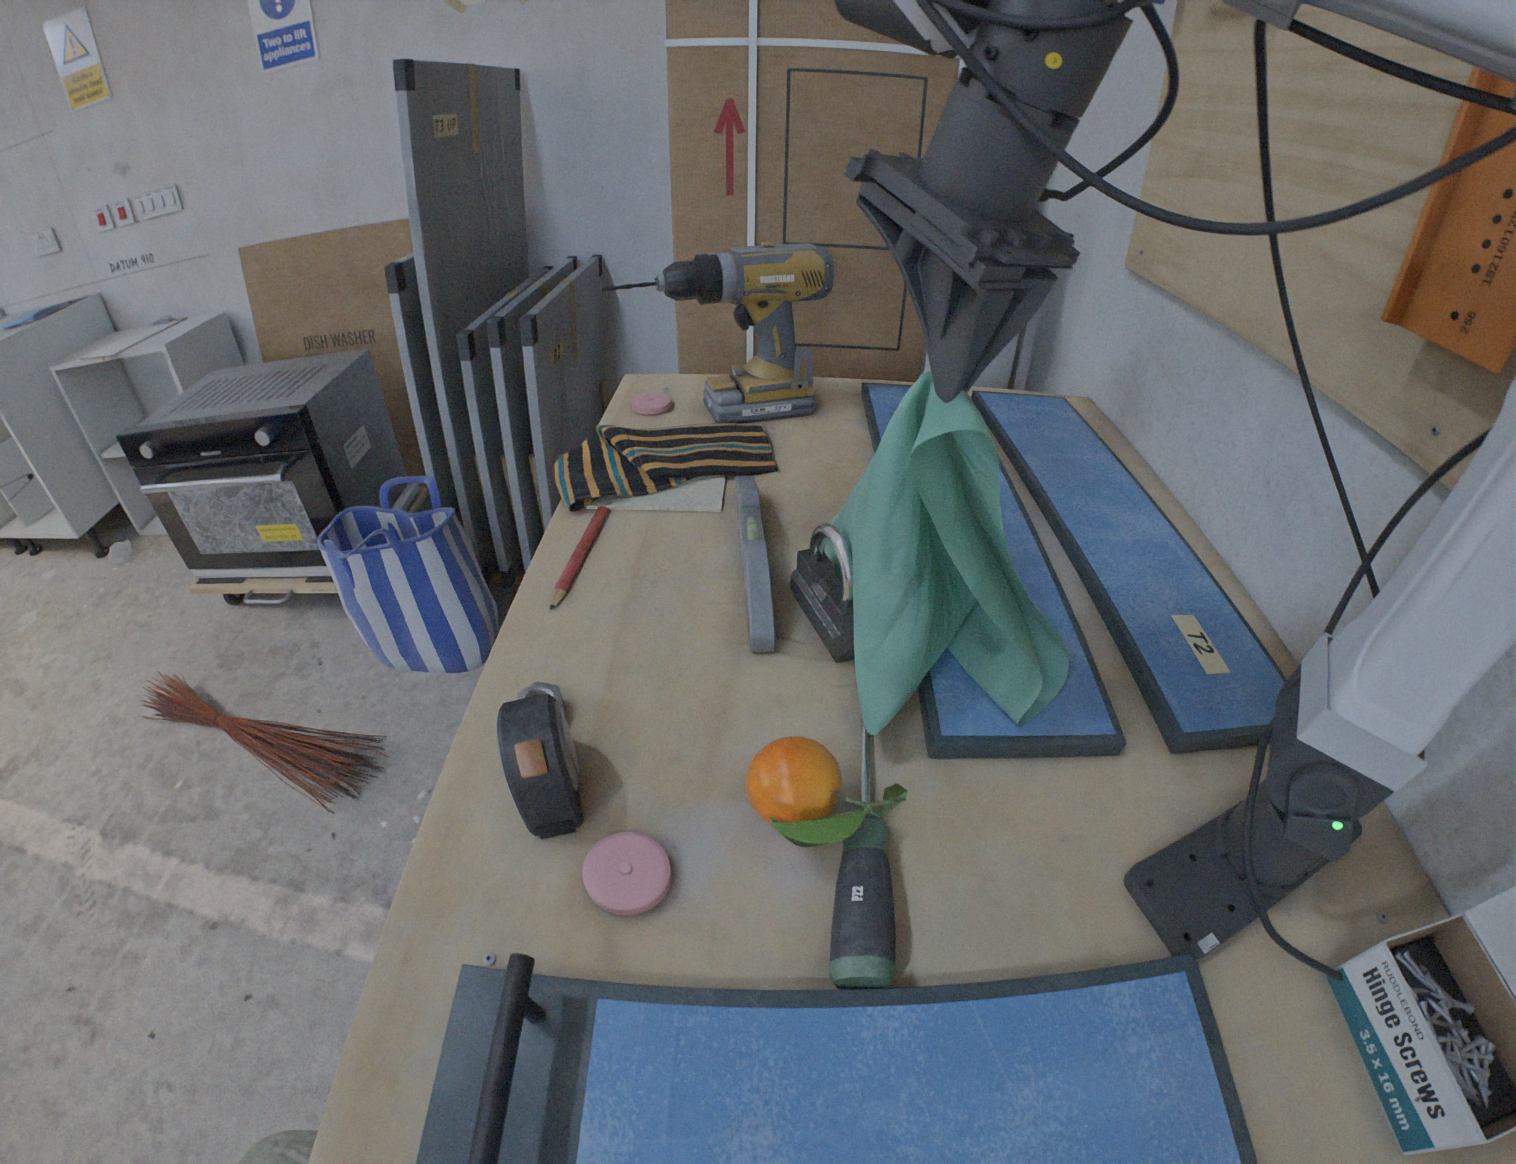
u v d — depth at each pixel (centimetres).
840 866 34.3
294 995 86.4
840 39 84.3
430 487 137.9
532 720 35.6
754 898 34.6
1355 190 36.1
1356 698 23.3
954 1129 23.1
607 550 59.4
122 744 122.6
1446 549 19.2
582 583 55.8
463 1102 23.6
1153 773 40.2
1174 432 69.2
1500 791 27.0
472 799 39.0
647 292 173.9
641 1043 26.6
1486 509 17.2
